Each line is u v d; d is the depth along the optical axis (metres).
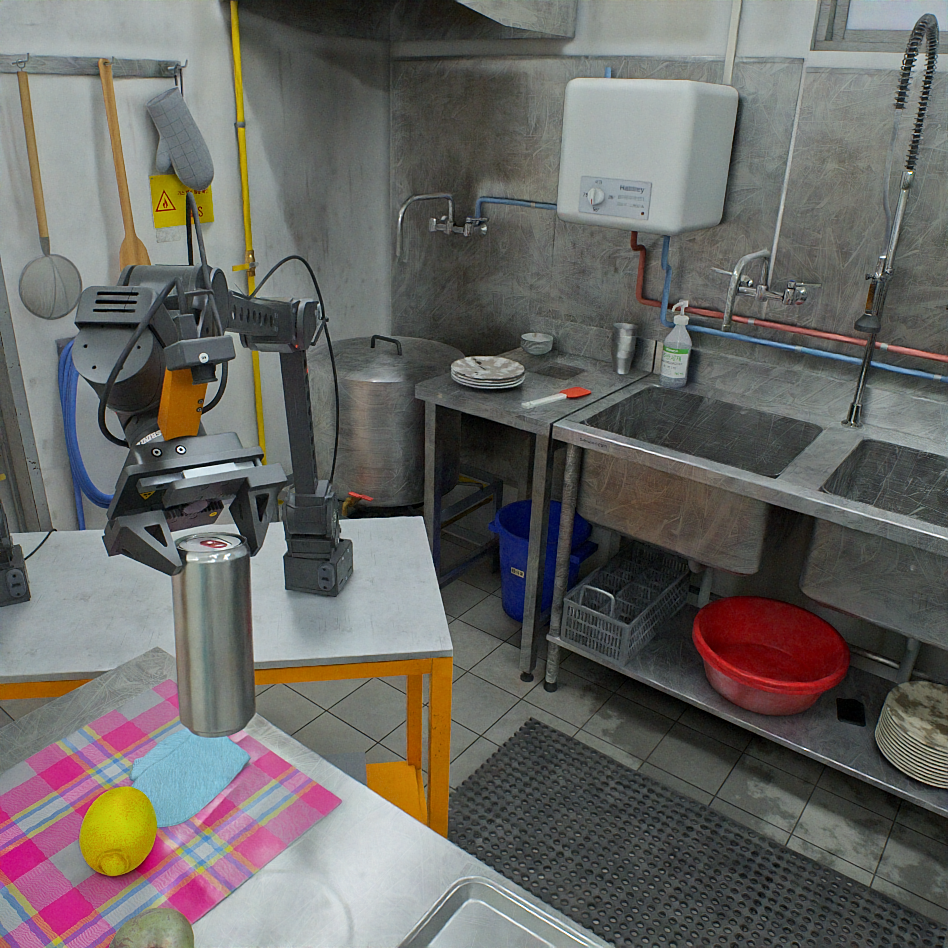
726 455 2.300
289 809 0.910
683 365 2.322
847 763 1.890
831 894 1.785
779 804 2.029
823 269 2.099
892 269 1.930
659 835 1.921
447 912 0.791
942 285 1.940
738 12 2.012
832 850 1.898
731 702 2.075
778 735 1.975
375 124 2.756
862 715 2.038
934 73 1.746
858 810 2.012
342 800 0.927
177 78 2.141
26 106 1.811
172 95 2.070
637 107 1.933
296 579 1.403
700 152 1.958
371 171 2.805
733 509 1.878
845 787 2.084
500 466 2.998
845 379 2.154
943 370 1.998
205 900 0.798
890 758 1.871
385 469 2.531
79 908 0.781
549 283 2.624
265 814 0.902
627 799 2.023
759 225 2.163
